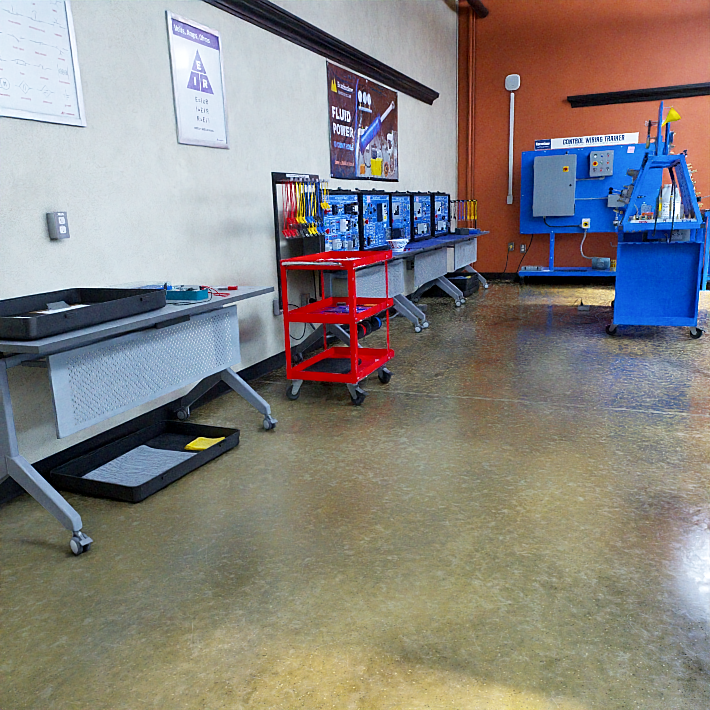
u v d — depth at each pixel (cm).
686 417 351.8
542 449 313.0
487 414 366.5
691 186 501.6
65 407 237.7
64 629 191.0
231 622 190.7
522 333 584.1
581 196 879.9
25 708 161.8
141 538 241.2
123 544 237.5
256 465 305.0
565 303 740.9
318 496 270.3
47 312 265.3
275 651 177.7
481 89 940.1
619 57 870.5
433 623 187.1
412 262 768.1
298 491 275.6
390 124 689.6
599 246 926.8
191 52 377.0
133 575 217.2
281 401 403.9
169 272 368.5
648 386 410.4
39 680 171.0
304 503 264.4
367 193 545.7
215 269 409.5
